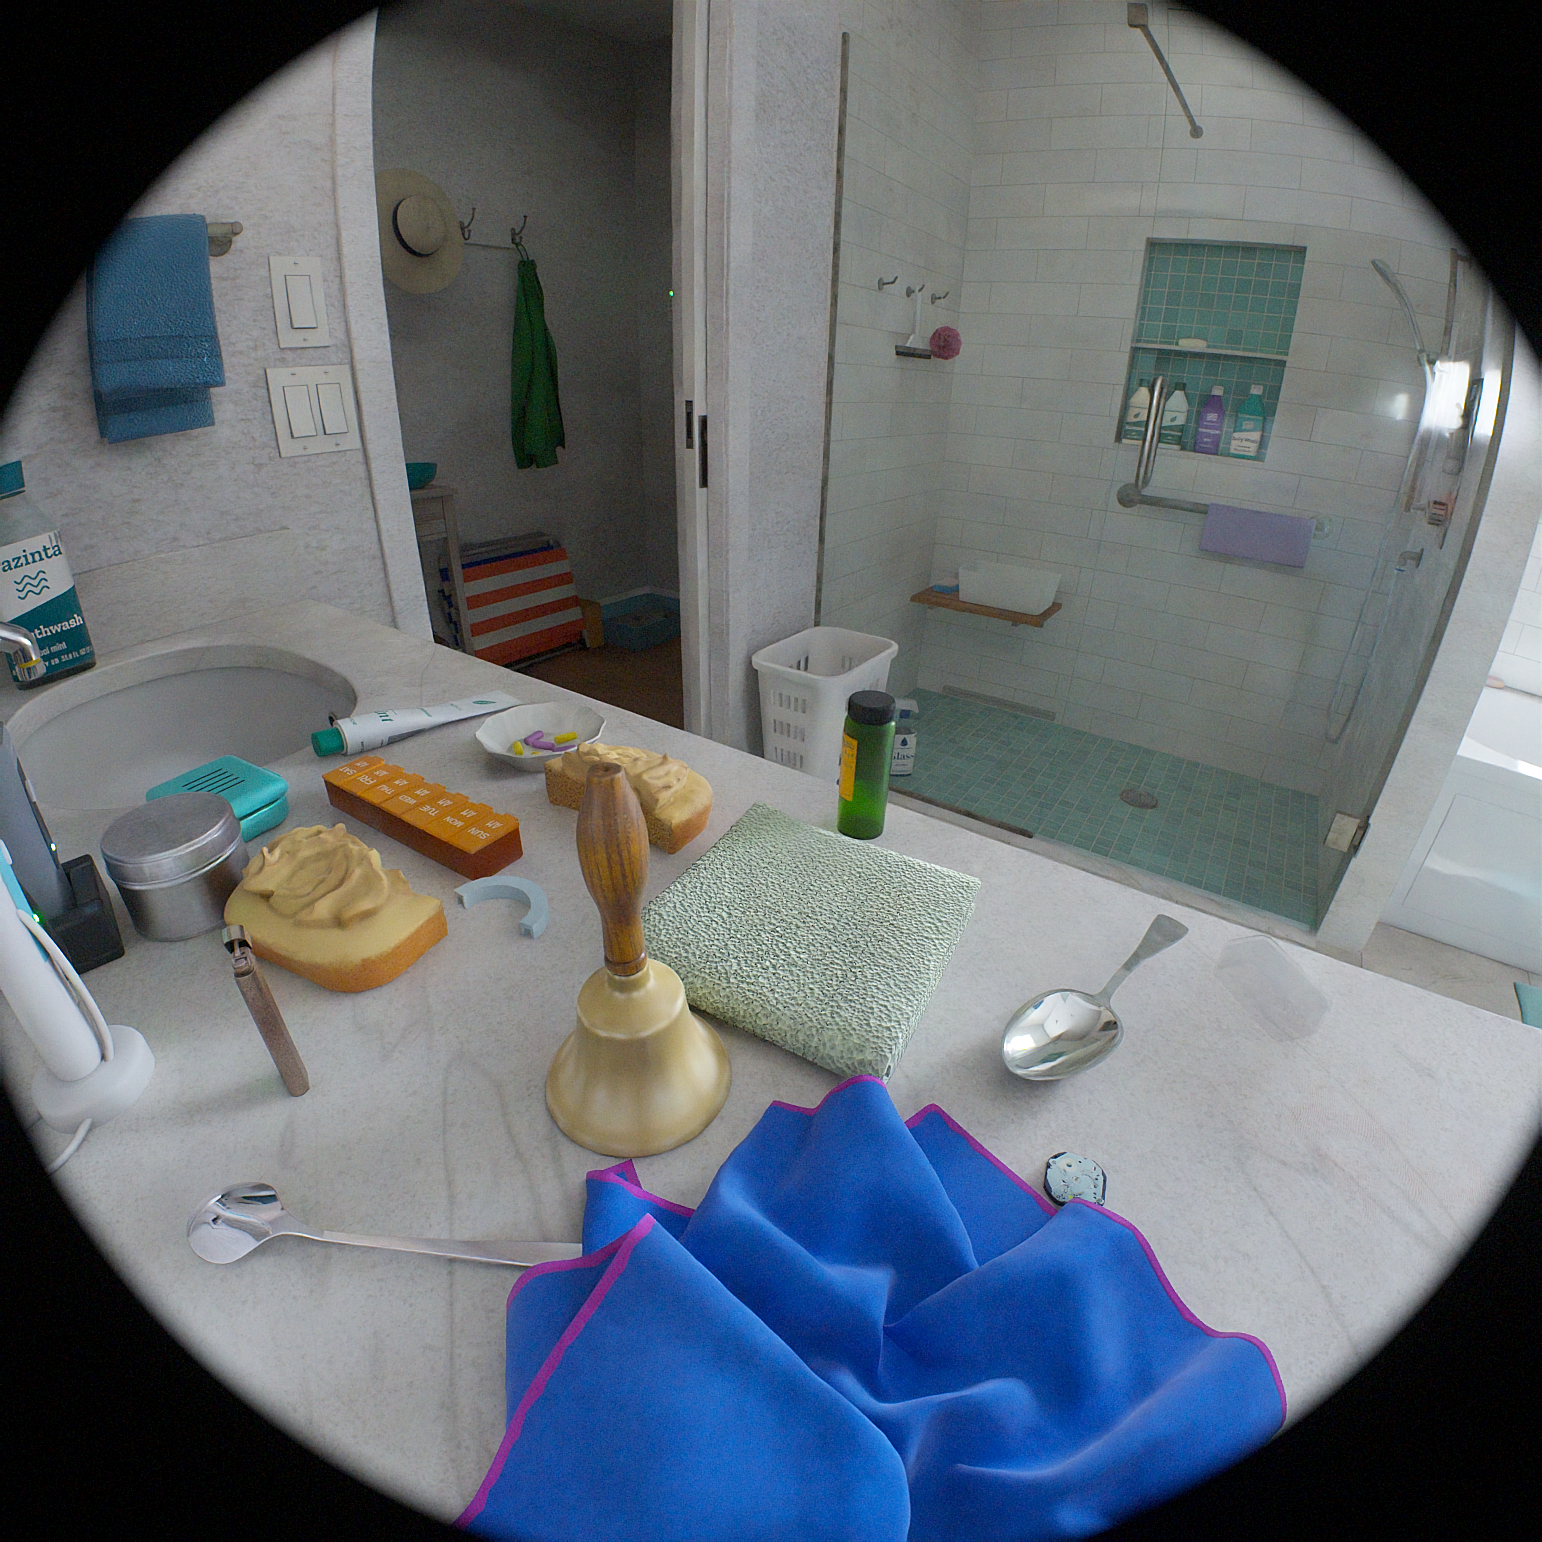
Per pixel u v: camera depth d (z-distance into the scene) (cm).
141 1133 27.2
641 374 336.0
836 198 168.3
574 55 252.6
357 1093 30.6
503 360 277.3
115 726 77.0
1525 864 148.6
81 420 70.0
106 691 75.2
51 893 33.9
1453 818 156.0
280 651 80.9
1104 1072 33.2
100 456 73.2
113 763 77.0
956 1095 32.0
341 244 87.0
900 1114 31.1
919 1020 35.6
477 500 287.5
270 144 75.1
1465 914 160.5
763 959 36.6
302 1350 20.8
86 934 34.5
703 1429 18.3
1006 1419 19.7
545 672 307.4
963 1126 30.6
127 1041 29.7
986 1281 22.9
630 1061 28.6
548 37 240.7
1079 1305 22.4
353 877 36.7
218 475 85.3
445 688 71.0
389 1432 19.0
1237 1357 19.8
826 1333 22.0
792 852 44.7
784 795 54.8
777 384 173.7
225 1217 23.9
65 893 34.9
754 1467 17.5
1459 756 150.5
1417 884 165.4
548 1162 28.5
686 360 157.2
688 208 142.7
